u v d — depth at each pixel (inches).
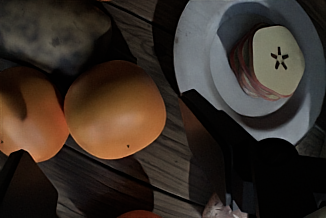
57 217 6.74
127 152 5.42
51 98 4.90
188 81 6.71
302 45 7.61
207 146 2.50
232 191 2.29
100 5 6.91
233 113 7.30
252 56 6.39
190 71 6.73
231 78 7.43
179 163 7.42
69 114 4.47
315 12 7.75
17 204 2.22
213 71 7.31
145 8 7.13
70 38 4.59
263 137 7.22
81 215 6.88
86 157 7.02
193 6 6.68
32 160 3.04
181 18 6.61
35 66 4.94
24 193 2.48
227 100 7.41
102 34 5.10
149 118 4.77
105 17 5.25
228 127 2.16
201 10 6.76
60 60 4.80
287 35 6.60
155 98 4.86
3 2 3.76
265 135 7.24
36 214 2.54
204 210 7.01
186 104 2.91
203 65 6.89
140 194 7.20
